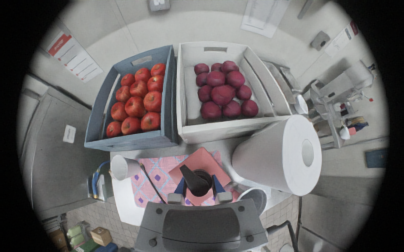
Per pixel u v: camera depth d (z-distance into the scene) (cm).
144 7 11.5
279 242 67.8
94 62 20.3
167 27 21.7
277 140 10.0
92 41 12.3
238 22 21.5
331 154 75.2
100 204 77.9
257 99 34.3
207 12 17.9
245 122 17.0
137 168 23.6
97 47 15.7
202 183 9.1
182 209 6.5
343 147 52.8
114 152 26.2
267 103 27.6
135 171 22.3
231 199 8.1
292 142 8.8
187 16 18.9
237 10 16.4
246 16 18.2
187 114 30.4
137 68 30.1
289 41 24.1
